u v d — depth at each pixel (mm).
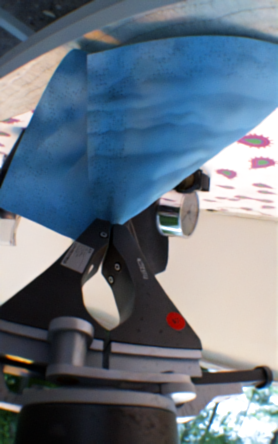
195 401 83
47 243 1061
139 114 132
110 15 132
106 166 142
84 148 157
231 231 828
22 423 54
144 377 69
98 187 147
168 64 122
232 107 129
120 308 127
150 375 70
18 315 81
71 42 149
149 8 114
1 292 878
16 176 148
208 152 141
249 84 123
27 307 85
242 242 802
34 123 146
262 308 730
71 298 97
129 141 136
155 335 96
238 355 738
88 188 162
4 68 209
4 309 81
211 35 123
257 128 222
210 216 876
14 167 147
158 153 137
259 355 702
